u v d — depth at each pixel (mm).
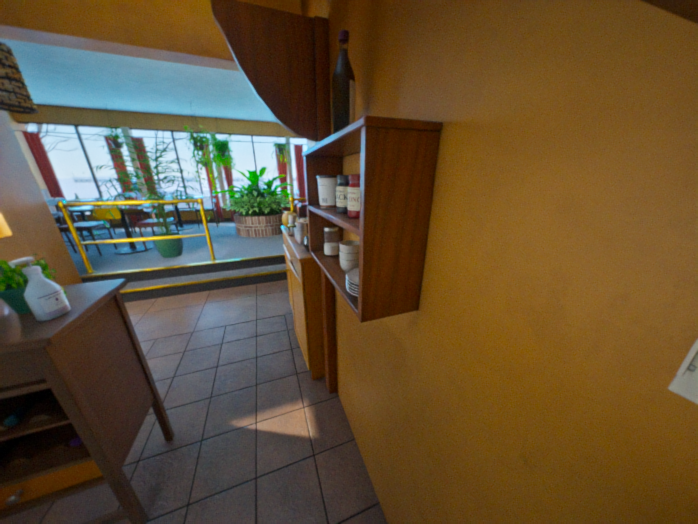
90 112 5134
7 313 782
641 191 235
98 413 866
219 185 6379
